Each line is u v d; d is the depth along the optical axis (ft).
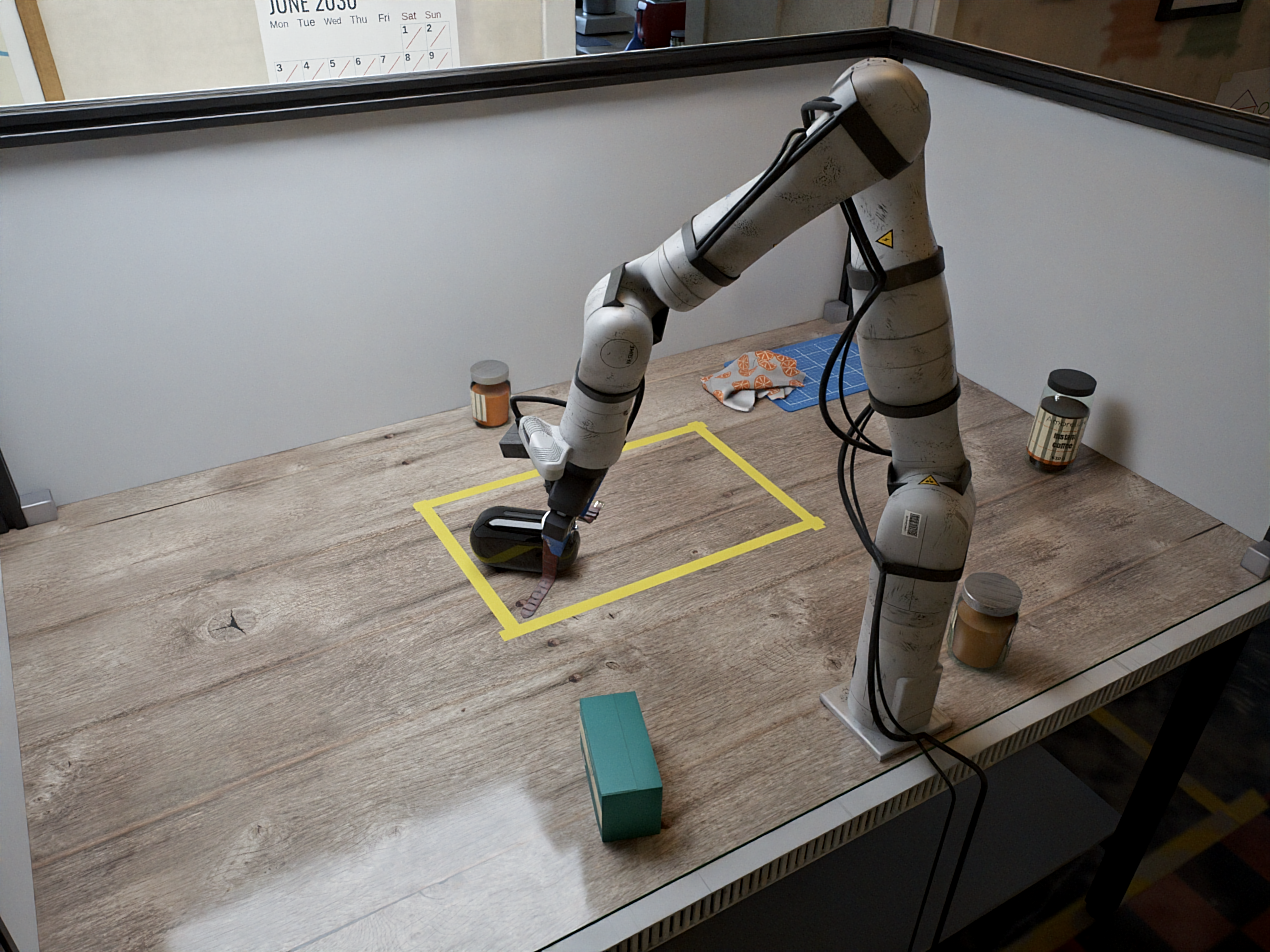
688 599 4.660
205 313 5.032
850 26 7.295
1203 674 5.452
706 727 4.019
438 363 5.843
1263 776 7.644
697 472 5.547
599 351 3.279
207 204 4.787
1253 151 4.538
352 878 3.427
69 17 4.424
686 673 4.264
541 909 3.347
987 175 5.987
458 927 3.288
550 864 3.488
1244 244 4.808
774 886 5.881
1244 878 6.912
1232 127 4.589
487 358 5.995
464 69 5.038
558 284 5.991
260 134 4.753
